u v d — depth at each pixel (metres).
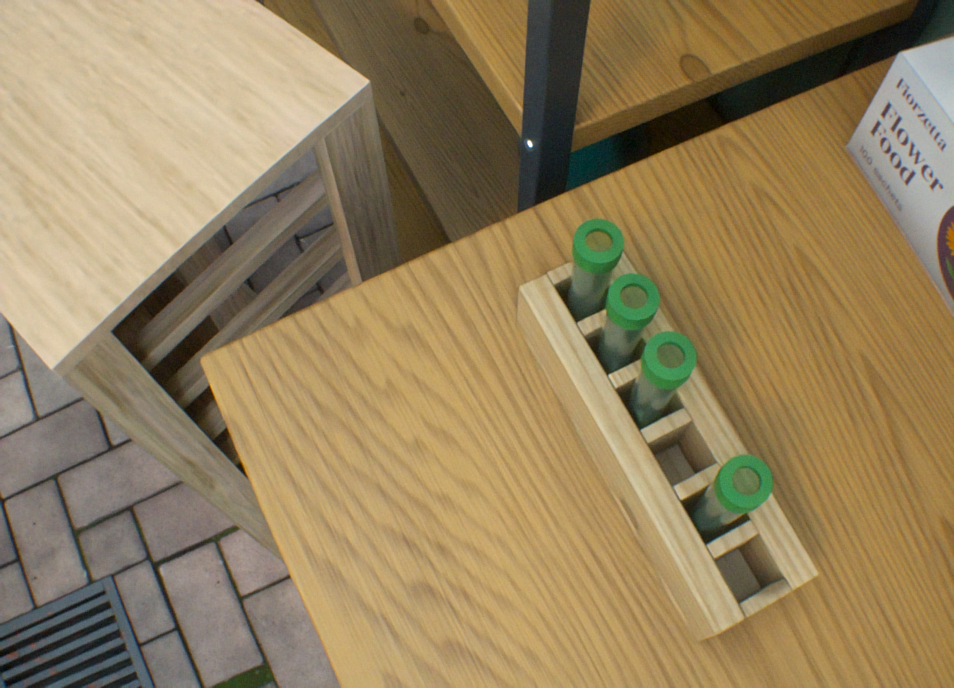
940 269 0.518
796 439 0.495
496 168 1.010
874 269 0.533
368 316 0.528
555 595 0.467
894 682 0.443
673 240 0.543
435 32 1.086
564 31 0.475
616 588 0.467
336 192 0.661
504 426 0.501
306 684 1.300
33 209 0.566
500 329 0.523
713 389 0.507
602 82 0.588
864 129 0.540
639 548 0.475
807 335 0.518
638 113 0.592
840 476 0.486
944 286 0.520
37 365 1.498
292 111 0.588
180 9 0.627
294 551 0.478
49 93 0.602
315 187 0.683
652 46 0.599
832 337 0.517
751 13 0.611
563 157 0.594
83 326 0.533
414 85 1.056
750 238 0.542
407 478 0.492
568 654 0.455
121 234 0.556
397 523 0.482
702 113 1.035
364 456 0.497
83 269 0.548
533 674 0.452
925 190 0.504
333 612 0.465
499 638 0.459
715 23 0.607
